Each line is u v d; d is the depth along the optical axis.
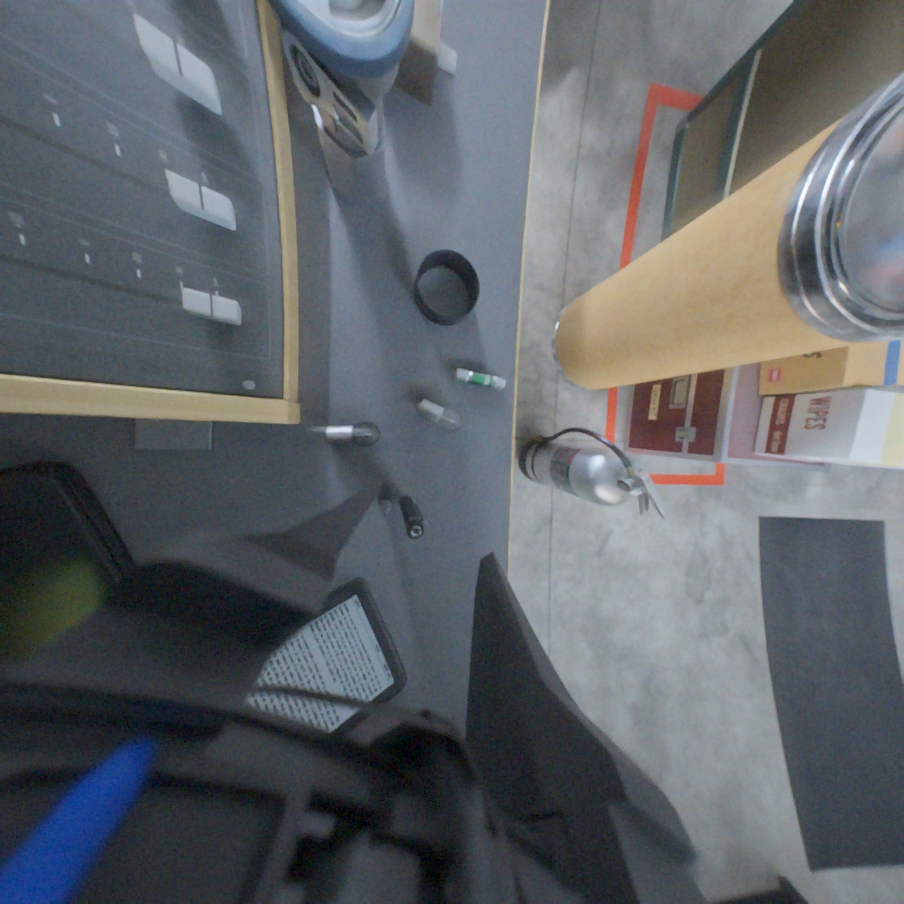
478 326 0.279
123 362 0.173
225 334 0.192
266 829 0.057
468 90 0.269
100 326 0.170
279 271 0.206
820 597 1.552
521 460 1.105
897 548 1.656
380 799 0.065
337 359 0.246
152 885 0.050
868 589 1.613
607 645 1.272
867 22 0.910
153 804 0.053
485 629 0.129
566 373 1.158
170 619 0.054
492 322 0.283
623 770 0.083
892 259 0.571
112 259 0.172
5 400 0.157
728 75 1.129
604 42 1.163
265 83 0.204
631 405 1.254
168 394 0.178
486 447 0.285
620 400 1.261
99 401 0.168
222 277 0.192
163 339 0.180
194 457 0.223
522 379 1.134
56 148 0.167
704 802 1.386
